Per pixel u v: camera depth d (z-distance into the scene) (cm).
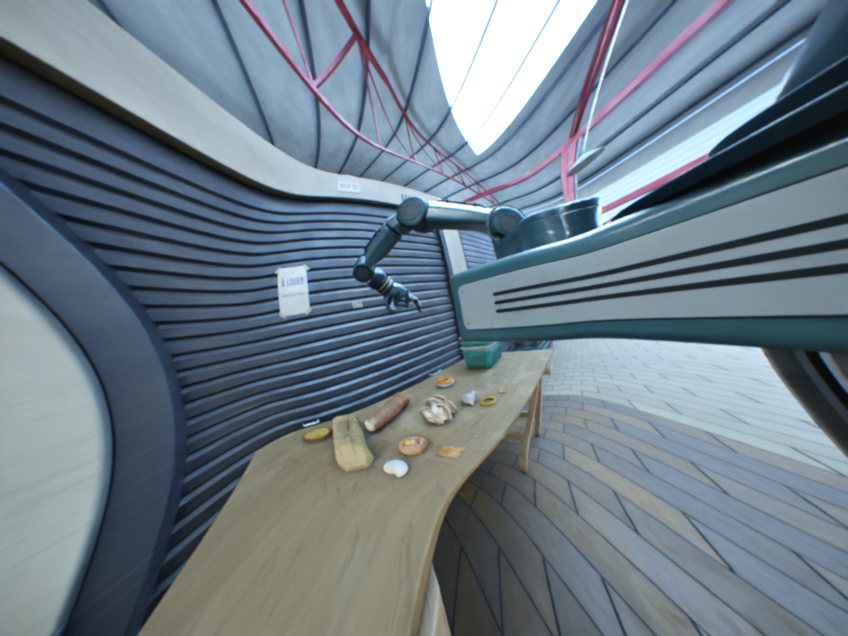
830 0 8.8
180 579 36.9
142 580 67.4
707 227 7.7
